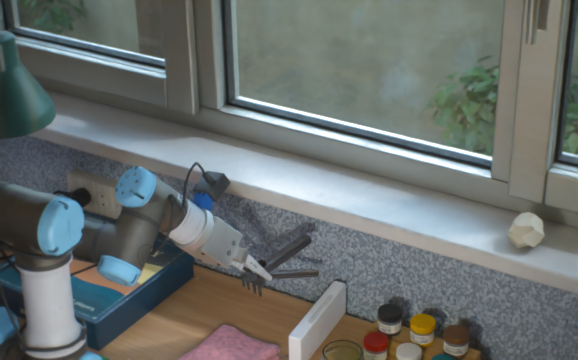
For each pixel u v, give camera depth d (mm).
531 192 1737
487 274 1781
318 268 1965
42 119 1681
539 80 1646
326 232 1919
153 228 1609
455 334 1767
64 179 2213
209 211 1715
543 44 1617
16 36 2230
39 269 1414
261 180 1899
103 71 2104
